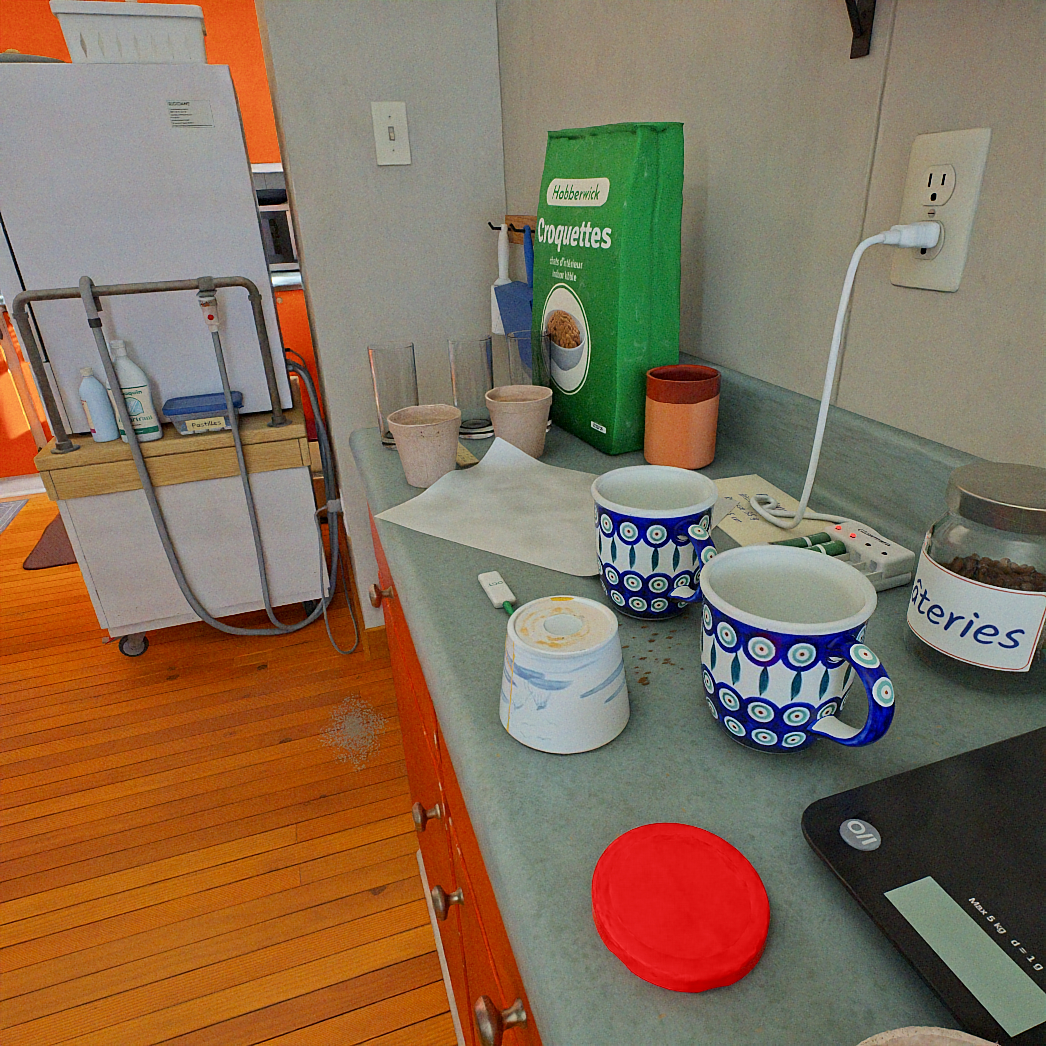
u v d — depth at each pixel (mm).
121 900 1276
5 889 1307
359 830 1397
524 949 302
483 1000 383
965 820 321
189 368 1781
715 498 480
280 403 1792
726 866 316
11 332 2908
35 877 1328
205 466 1765
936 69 535
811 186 678
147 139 1572
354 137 1427
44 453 1662
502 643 497
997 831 315
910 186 567
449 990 1096
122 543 1786
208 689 1826
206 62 1618
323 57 1359
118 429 1821
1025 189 487
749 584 419
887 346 623
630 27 944
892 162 586
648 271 759
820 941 293
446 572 595
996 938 271
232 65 2968
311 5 1321
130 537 1786
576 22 1093
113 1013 1096
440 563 610
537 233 903
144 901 1272
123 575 1818
